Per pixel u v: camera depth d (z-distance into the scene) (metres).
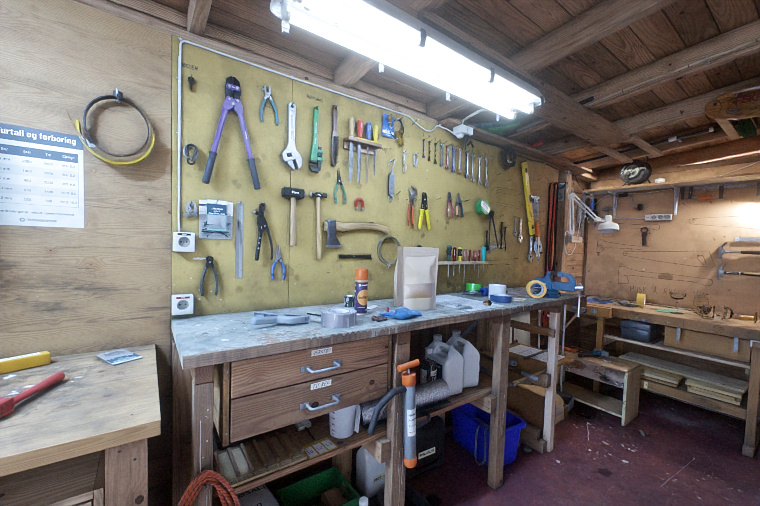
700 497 1.709
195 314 1.284
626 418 2.398
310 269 1.558
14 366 0.924
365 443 1.355
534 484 1.765
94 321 1.108
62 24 1.025
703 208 2.753
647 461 1.990
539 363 2.161
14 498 0.669
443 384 1.509
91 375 0.920
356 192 1.685
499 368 1.691
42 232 1.023
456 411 2.064
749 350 2.169
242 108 1.322
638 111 2.223
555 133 2.581
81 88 1.058
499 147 2.371
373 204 1.751
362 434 1.292
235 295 1.367
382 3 1.006
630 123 2.296
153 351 1.129
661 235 2.977
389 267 1.837
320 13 0.955
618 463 1.963
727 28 1.439
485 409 1.703
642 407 2.684
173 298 1.202
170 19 1.277
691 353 2.343
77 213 1.068
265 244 1.428
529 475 1.834
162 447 1.336
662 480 1.828
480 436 1.928
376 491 1.642
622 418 2.388
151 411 0.739
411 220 1.914
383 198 1.788
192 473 0.887
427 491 1.691
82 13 1.050
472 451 1.997
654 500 1.678
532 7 1.306
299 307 1.522
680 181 2.672
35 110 1.001
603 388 2.919
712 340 2.310
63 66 1.031
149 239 1.185
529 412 2.202
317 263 1.578
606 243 3.333
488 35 1.463
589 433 2.276
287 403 1.026
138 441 0.709
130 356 1.060
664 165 3.166
